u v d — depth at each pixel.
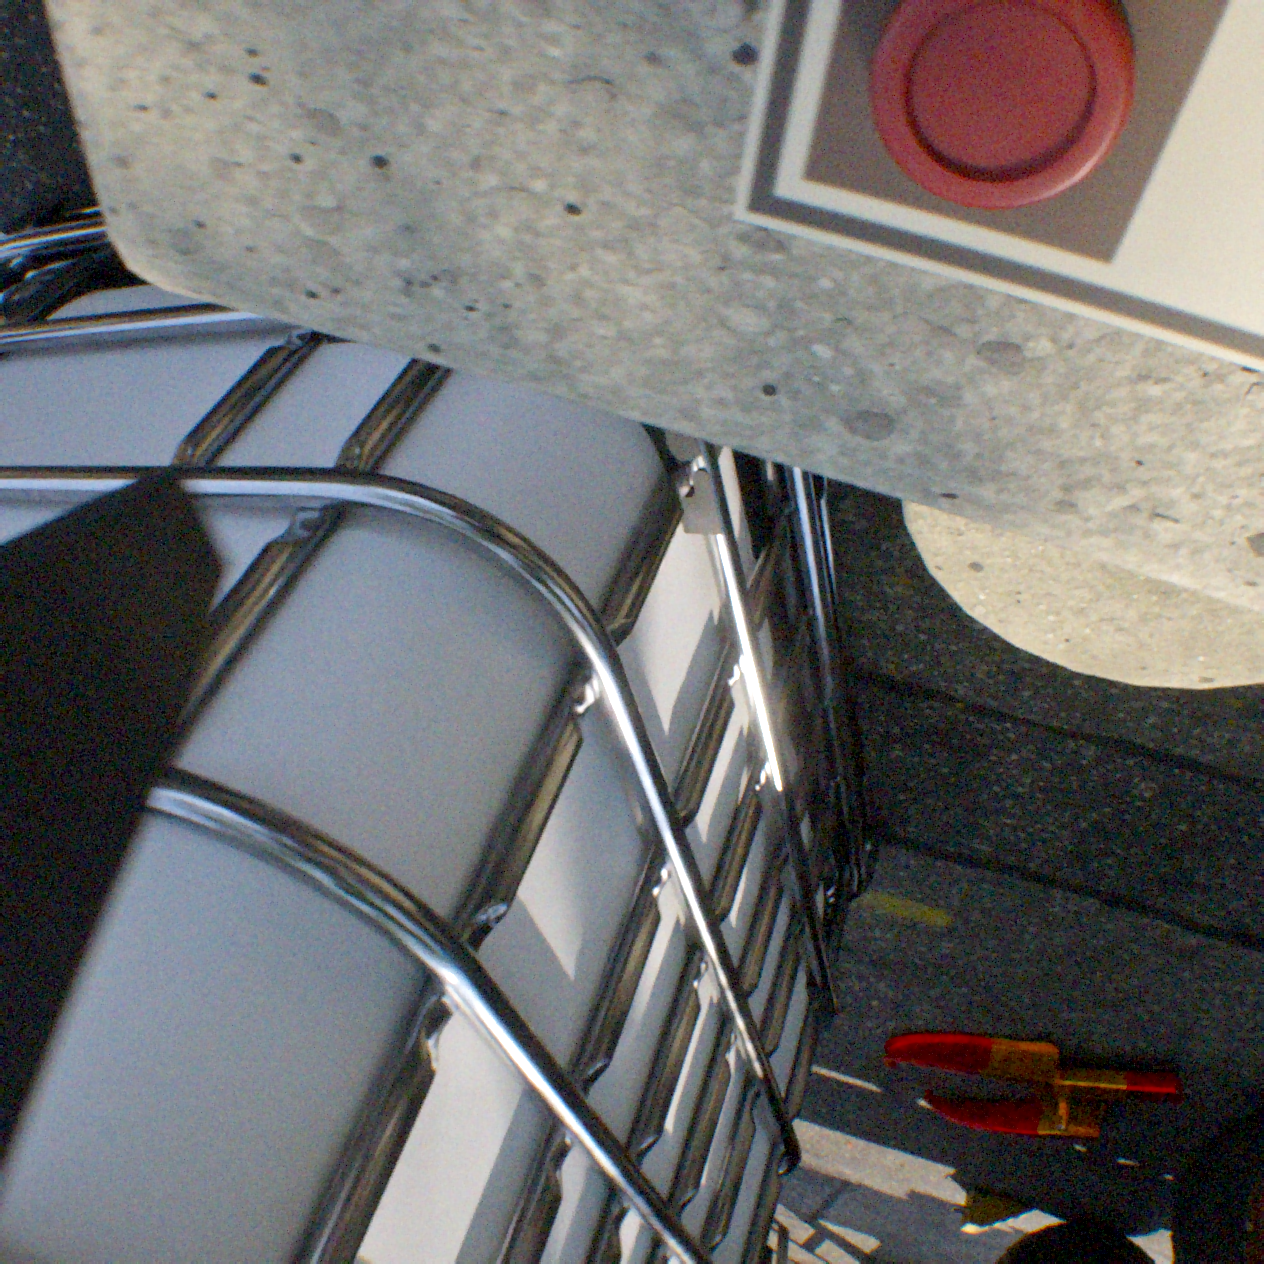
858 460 0.206
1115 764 1.361
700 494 0.791
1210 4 0.128
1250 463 0.176
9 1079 0.058
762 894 1.124
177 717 0.073
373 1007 0.503
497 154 0.181
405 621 0.584
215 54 0.183
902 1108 2.568
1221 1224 1.711
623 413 0.220
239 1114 0.439
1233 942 1.572
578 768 0.685
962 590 0.629
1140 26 0.133
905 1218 3.355
